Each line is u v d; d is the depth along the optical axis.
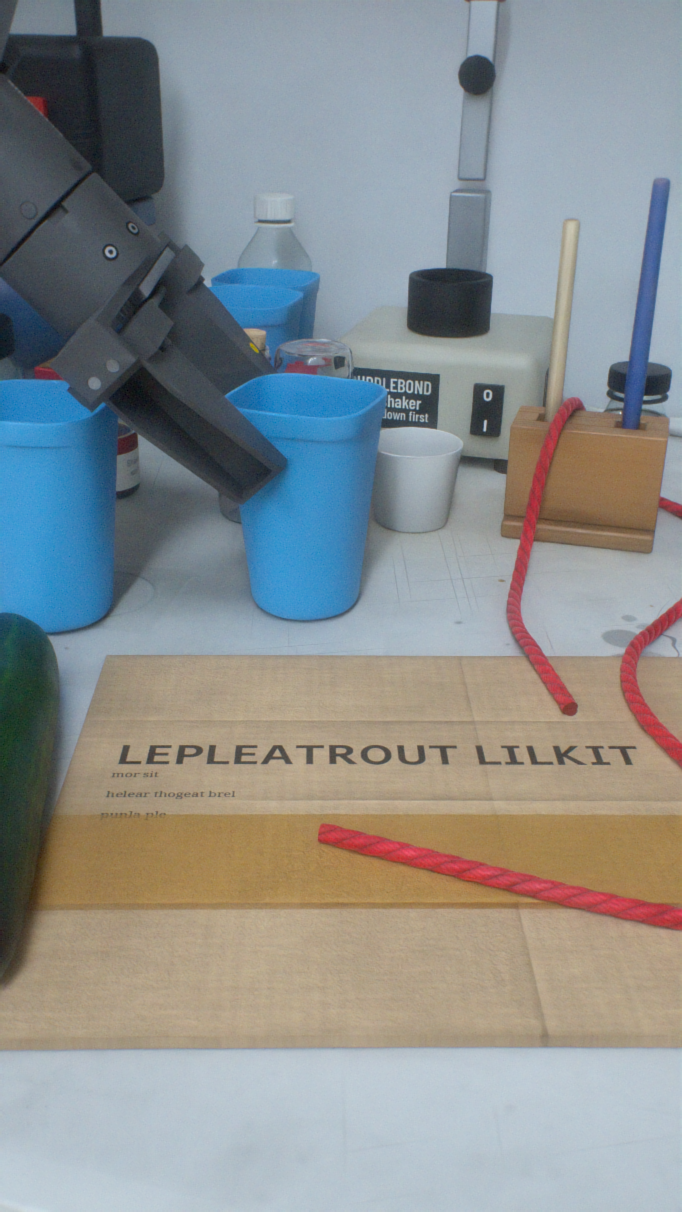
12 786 0.361
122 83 0.721
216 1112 0.293
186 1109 0.294
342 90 0.819
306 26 0.808
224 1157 0.282
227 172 0.863
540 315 0.845
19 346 0.779
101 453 0.494
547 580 0.582
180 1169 0.279
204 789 0.409
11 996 0.321
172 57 0.840
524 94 0.789
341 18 0.800
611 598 0.564
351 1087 0.300
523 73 0.784
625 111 0.777
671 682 0.482
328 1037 0.310
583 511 0.621
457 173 0.821
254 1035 0.309
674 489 0.702
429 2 0.782
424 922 0.349
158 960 0.334
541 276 0.834
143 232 0.477
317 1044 0.311
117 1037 0.308
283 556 0.517
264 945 0.340
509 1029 0.312
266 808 0.399
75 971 0.330
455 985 0.326
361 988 0.325
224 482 0.485
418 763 0.425
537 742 0.439
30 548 0.497
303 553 0.514
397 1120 0.292
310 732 0.443
